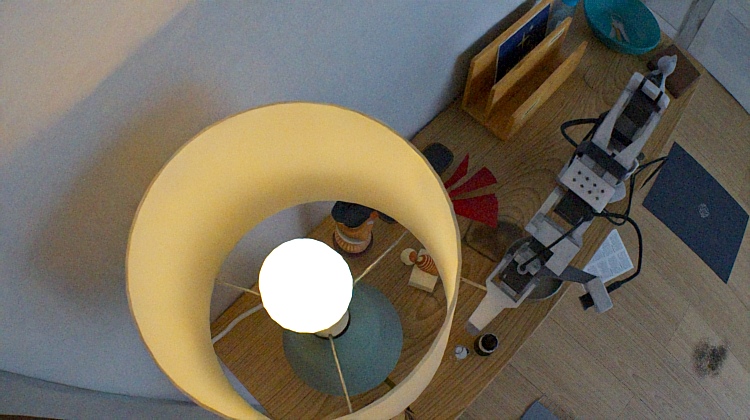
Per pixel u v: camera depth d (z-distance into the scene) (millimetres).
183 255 329
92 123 267
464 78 729
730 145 1631
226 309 635
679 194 1541
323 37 400
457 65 671
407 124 682
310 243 303
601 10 828
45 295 318
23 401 345
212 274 401
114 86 264
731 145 1631
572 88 761
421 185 297
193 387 241
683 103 753
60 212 287
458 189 680
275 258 294
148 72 280
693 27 1686
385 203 405
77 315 372
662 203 1529
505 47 673
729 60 1616
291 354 483
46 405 387
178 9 264
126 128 296
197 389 245
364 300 462
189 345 315
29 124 221
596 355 1337
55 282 322
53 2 185
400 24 479
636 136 497
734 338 1307
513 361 1345
